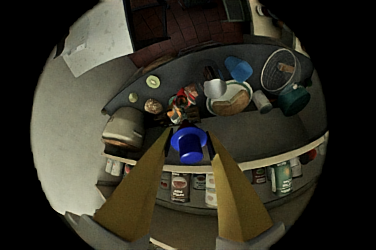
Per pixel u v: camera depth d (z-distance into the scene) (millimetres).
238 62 146
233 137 413
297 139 189
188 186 222
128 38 136
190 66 254
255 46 125
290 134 231
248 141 363
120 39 131
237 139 398
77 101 303
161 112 522
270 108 243
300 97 116
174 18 380
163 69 269
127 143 376
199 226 182
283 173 100
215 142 63
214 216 239
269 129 323
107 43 126
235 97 329
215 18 329
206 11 278
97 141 451
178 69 268
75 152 275
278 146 259
